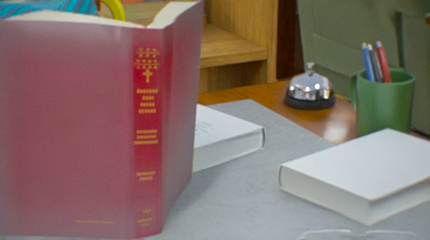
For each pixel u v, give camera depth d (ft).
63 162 3.482
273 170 4.184
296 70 14.927
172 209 3.782
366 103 4.449
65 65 3.408
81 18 3.481
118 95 3.383
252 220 3.690
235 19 5.965
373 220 3.672
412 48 10.343
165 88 3.409
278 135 4.615
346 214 3.724
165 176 3.574
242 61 5.610
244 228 3.621
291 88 5.023
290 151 4.409
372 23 10.798
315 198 3.850
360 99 4.482
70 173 3.487
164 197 3.598
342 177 3.813
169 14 3.543
